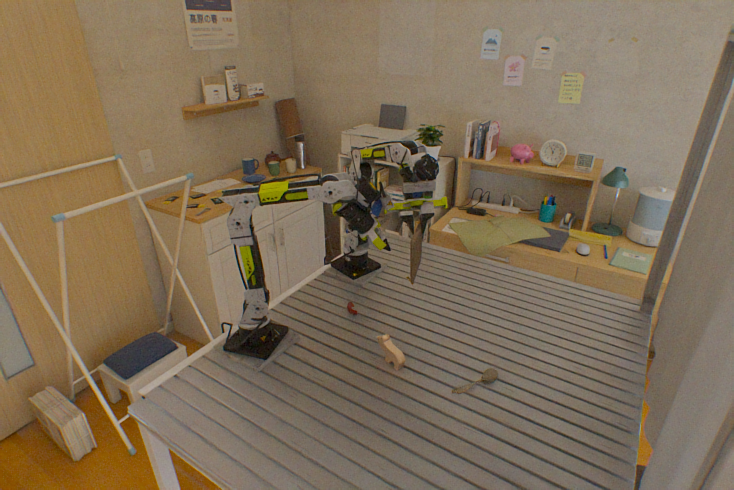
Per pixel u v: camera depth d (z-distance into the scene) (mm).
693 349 858
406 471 951
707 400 625
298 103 3183
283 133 3050
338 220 3412
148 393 1139
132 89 2158
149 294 2456
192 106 2419
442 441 1006
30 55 1735
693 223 1273
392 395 1131
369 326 1391
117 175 2145
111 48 2031
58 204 1948
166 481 1208
